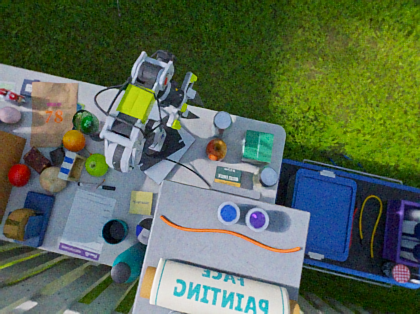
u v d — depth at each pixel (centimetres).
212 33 185.5
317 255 129.2
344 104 178.8
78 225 97.6
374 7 186.8
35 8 187.3
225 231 58.1
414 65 183.2
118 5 187.5
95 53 183.1
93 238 97.1
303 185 134.0
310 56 183.6
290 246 58.3
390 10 188.5
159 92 75.4
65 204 98.6
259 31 185.9
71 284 93.7
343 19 186.9
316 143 174.9
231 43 183.4
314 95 179.9
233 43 183.5
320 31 186.2
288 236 58.6
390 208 148.5
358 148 173.5
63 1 184.9
